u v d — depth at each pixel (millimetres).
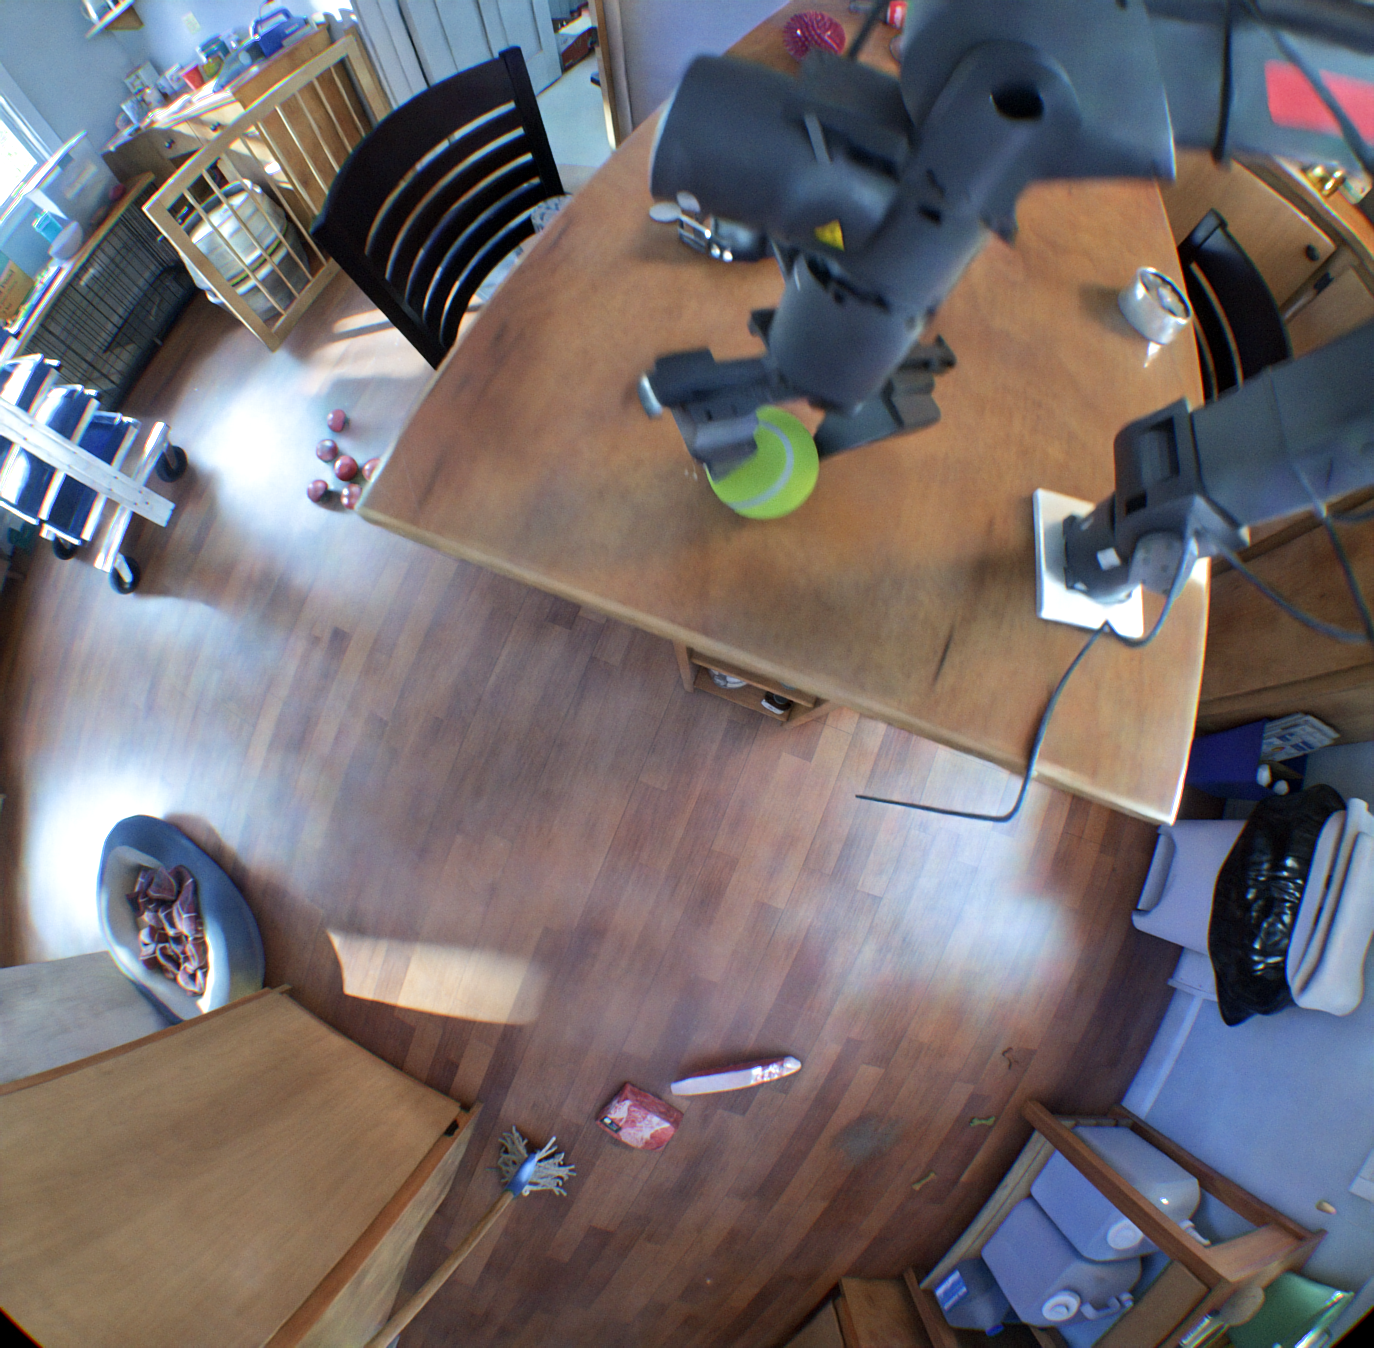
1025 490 366
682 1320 861
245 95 867
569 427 384
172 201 831
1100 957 1079
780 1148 1017
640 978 1127
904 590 353
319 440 1438
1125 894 1110
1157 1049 971
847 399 233
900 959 1115
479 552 366
